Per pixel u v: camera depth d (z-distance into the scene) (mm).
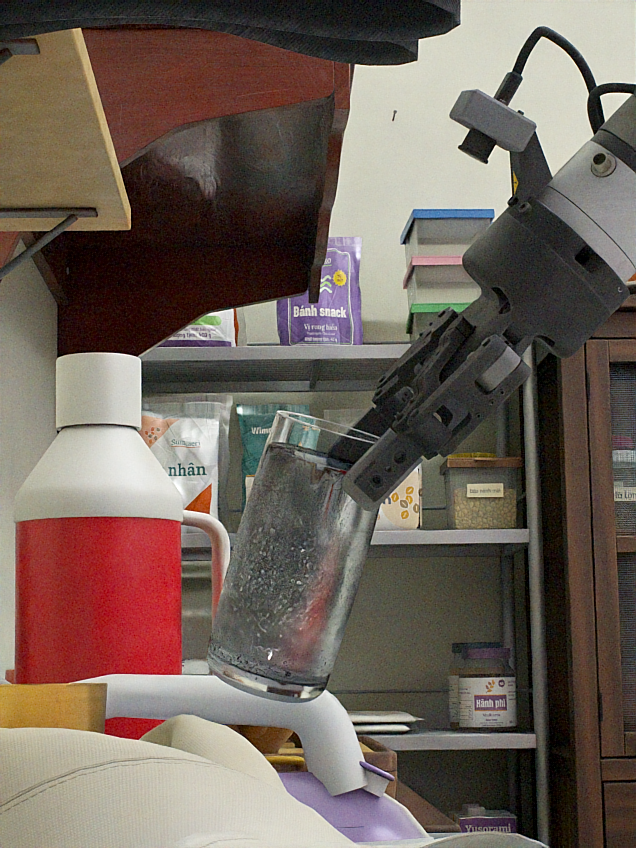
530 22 3218
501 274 863
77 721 857
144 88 1602
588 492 2635
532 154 871
